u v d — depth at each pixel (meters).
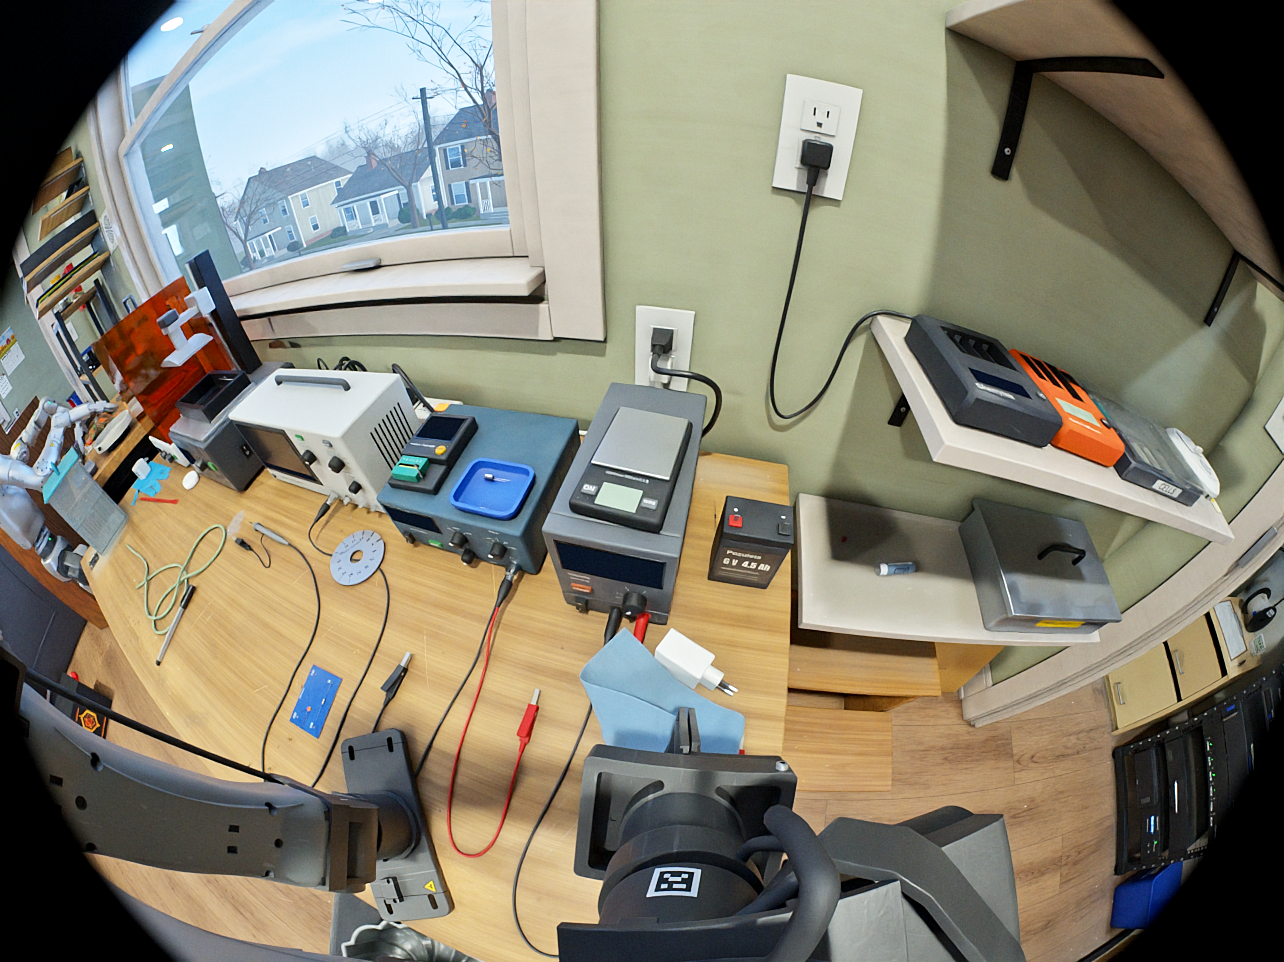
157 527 0.429
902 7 0.141
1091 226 0.206
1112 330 0.267
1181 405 0.261
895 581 0.507
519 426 0.472
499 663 0.366
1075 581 0.404
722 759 0.164
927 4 0.128
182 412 0.435
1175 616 0.308
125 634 0.281
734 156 0.300
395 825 0.215
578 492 0.305
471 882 0.220
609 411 0.398
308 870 0.106
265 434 0.406
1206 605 0.240
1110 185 0.161
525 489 0.387
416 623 0.387
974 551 0.509
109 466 0.432
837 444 0.532
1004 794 0.692
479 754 0.303
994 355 0.286
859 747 0.712
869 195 0.292
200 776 0.087
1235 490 0.199
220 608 0.358
